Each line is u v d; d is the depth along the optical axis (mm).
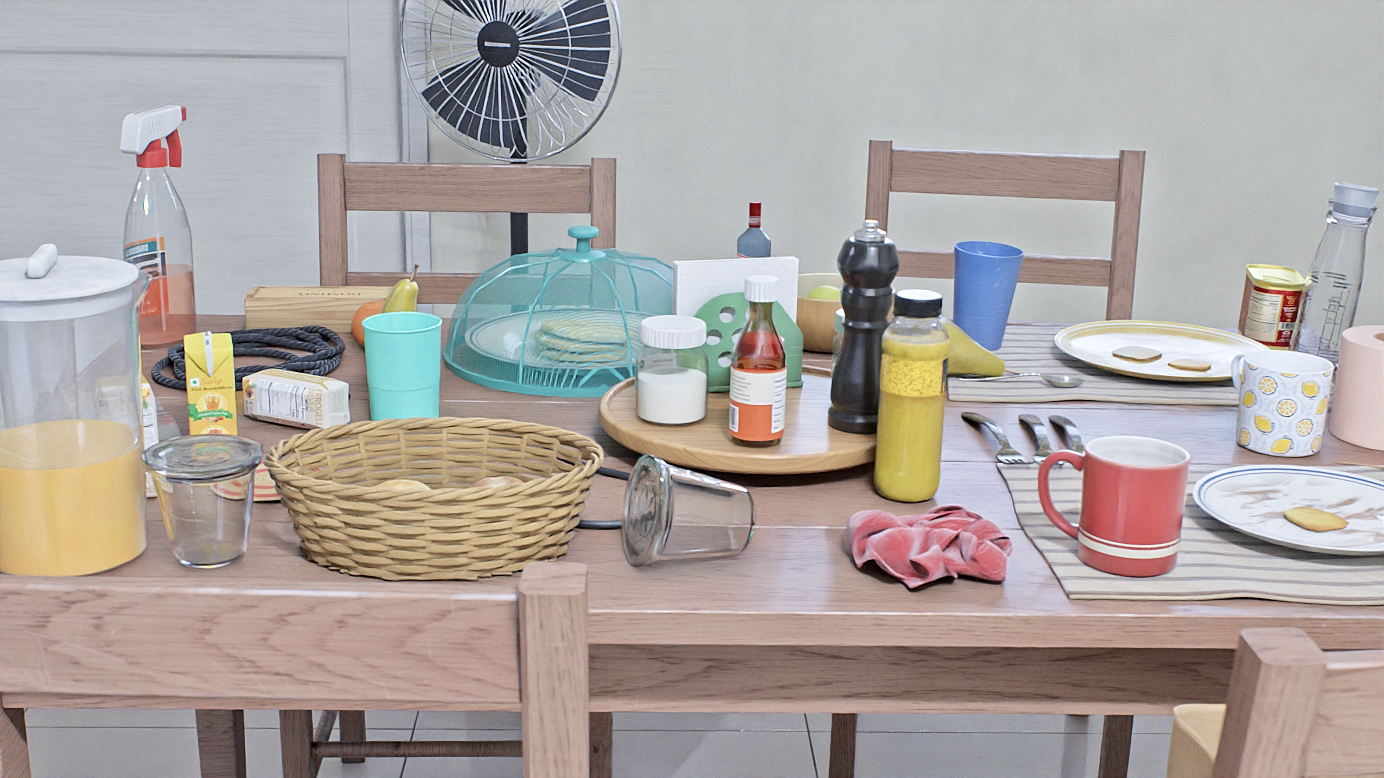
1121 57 3315
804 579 1278
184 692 909
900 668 1299
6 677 907
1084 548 1305
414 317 1644
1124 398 1744
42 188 3418
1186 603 1250
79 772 2430
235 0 3315
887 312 1507
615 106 3316
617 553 1319
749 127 3336
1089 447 1308
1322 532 1373
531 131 3326
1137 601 1251
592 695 1298
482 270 3406
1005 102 3335
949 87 3323
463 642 899
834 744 2281
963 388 1767
